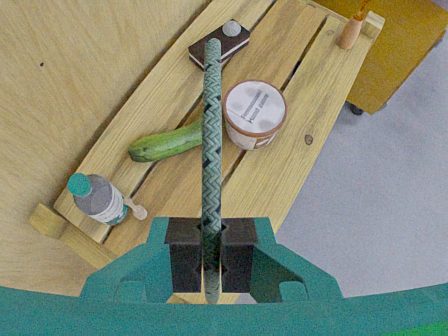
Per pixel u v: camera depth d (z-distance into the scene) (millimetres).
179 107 640
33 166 527
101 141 619
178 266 91
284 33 699
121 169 603
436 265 1282
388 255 1300
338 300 57
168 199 588
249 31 708
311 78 665
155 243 88
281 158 613
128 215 579
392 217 1348
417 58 961
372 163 1420
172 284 94
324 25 711
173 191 592
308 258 1299
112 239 566
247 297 1253
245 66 670
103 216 494
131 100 645
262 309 55
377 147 1443
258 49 684
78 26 448
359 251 1306
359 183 1392
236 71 666
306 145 621
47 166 567
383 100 1249
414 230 1331
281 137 625
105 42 533
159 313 54
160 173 602
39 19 370
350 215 1351
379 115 1492
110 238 566
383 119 1487
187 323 51
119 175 600
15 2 317
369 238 1322
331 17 720
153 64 736
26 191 539
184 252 90
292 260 81
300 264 79
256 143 577
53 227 545
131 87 705
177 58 674
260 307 56
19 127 447
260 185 597
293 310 55
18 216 547
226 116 545
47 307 52
